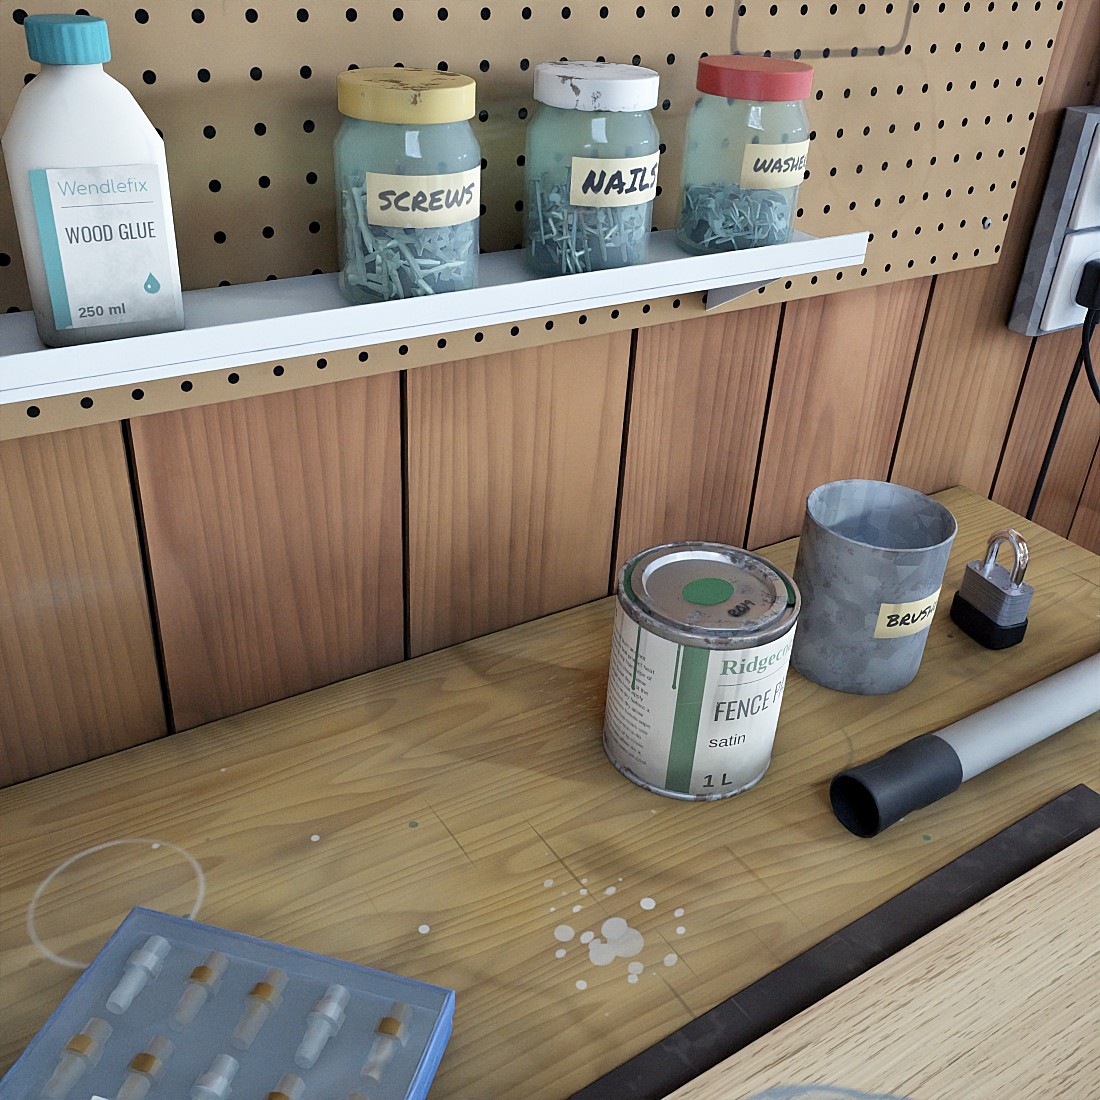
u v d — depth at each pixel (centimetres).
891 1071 52.0
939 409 102.8
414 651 81.4
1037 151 93.8
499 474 78.2
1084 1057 53.2
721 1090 50.7
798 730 76.3
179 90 53.5
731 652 64.3
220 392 61.5
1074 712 75.5
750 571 70.8
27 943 58.5
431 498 76.0
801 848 66.9
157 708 71.7
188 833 65.5
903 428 101.2
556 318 71.4
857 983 56.1
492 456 77.2
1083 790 72.1
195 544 67.9
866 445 99.4
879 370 95.6
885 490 82.4
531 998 57.1
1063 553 99.1
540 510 81.8
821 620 78.7
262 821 66.6
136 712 71.0
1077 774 74.0
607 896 63.0
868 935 61.1
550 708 77.0
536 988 57.6
